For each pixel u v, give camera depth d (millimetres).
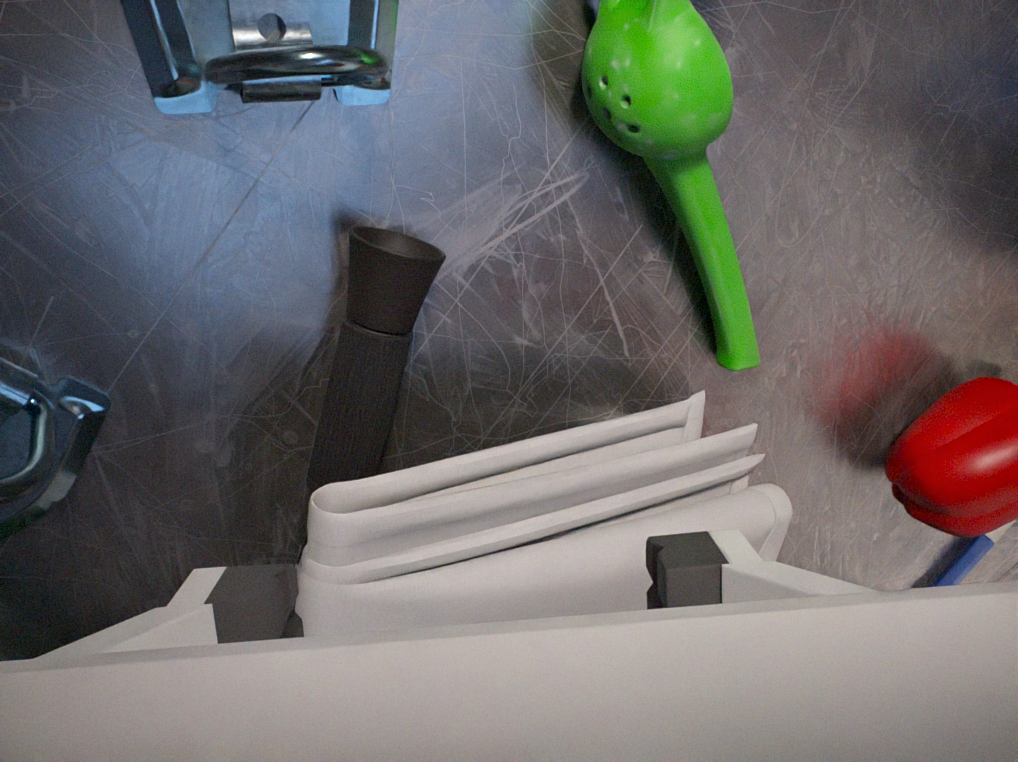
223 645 105
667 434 432
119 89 322
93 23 311
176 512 396
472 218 392
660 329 454
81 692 95
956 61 456
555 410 450
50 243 334
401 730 86
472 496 342
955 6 443
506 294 414
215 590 142
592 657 97
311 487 391
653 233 430
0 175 319
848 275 487
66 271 340
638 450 422
